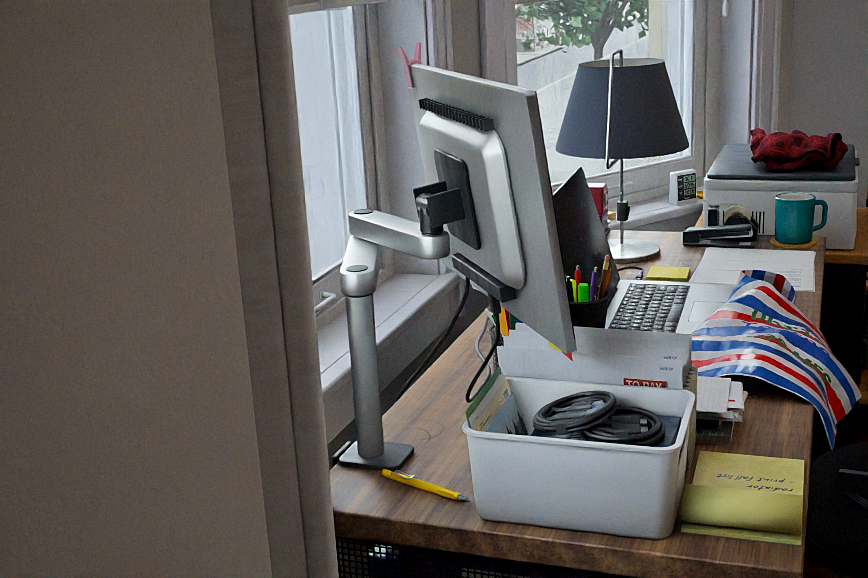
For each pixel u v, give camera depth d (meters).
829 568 2.492
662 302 1.959
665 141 2.151
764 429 1.456
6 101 0.183
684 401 1.298
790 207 2.283
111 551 0.217
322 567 0.355
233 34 0.303
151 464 0.228
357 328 1.369
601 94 2.149
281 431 0.339
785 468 1.333
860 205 3.172
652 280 2.130
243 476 0.265
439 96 1.423
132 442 0.222
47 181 0.194
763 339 1.657
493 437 1.211
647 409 1.319
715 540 1.193
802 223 2.288
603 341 1.385
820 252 2.258
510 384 1.368
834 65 3.086
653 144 2.140
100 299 0.209
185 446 0.240
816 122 3.146
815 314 1.889
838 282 2.445
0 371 0.185
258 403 0.334
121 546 0.220
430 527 1.263
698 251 2.316
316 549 0.353
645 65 2.140
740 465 1.347
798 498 1.179
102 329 0.211
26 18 0.187
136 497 0.224
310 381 0.337
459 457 1.425
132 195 0.217
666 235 2.458
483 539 1.243
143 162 0.220
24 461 0.192
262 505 0.275
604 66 2.301
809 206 2.281
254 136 0.312
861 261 2.412
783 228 2.306
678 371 1.304
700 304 1.932
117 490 0.218
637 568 1.187
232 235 0.254
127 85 0.214
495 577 1.279
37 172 0.191
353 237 1.522
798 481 1.299
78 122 0.201
